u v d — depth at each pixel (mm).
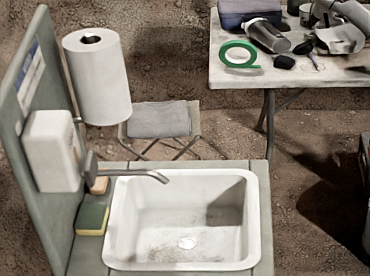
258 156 3092
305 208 2807
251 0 2613
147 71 3424
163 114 2731
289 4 2640
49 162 1282
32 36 1347
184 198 1819
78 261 1575
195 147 3187
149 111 2765
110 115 1545
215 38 2582
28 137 1243
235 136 3220
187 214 1813
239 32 2601
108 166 1827
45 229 1412
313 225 2728
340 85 2317
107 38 1445
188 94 3407
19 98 1258
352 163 2989
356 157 3017
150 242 1749
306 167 3001
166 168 1797
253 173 1741
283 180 2951
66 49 1430
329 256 2593
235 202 1810
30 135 1245
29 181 1311
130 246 1727
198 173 1762
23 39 1336
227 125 3292
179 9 3319
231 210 1808
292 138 3166
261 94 3364
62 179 1315
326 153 3060
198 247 1718
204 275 1504
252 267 1509
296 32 2564
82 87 1491
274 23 2588
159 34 3361
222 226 1766
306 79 2317
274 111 2815
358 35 2397
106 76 1463
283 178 2961
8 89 1205
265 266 1505
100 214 1645
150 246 1738
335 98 3300
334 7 2130
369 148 2964
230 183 1766
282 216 2786
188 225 1782
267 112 2616
